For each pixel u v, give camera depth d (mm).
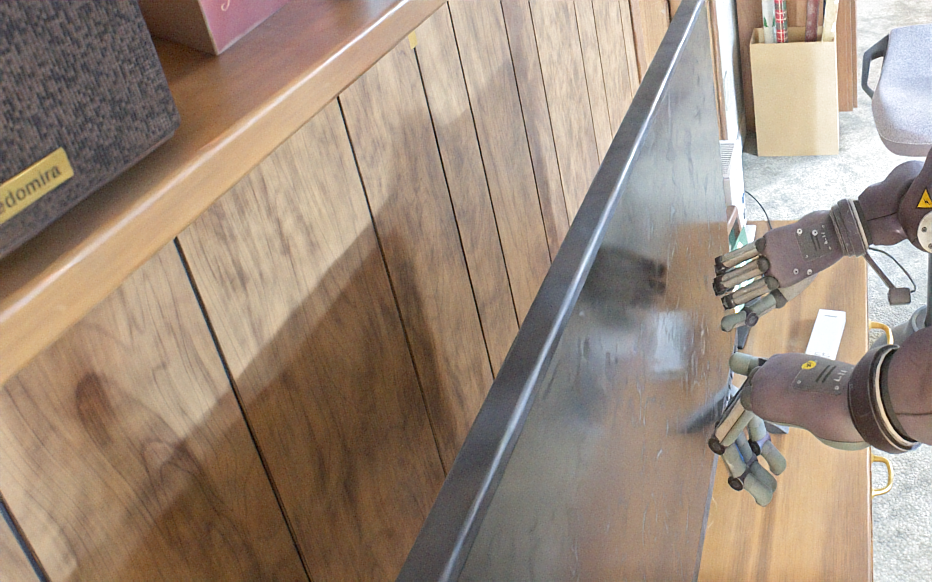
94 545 559
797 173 3343
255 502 705
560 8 1439
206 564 652
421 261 975
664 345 948
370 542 866
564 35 1456
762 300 1032
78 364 550
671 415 976
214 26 472
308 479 772
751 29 3458
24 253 315
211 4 470
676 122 1030
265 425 719
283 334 743
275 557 728
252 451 703
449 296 1039
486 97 1151
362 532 853
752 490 687
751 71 3532
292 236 757
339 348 821
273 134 420
